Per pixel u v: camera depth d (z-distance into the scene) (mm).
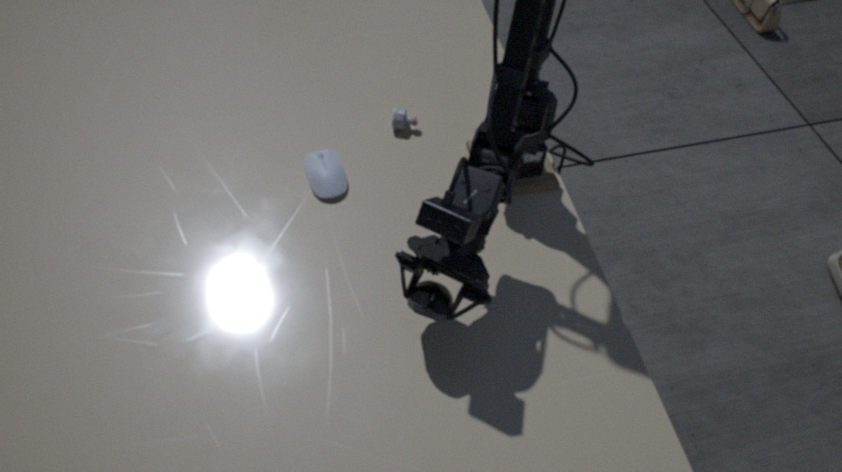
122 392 891
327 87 1277
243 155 1163
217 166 1146
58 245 1039
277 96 1259
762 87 2516
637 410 886
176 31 1378
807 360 1816
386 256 1035
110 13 1413
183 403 883
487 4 2823
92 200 1096
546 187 1114
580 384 908
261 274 1011
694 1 2858
